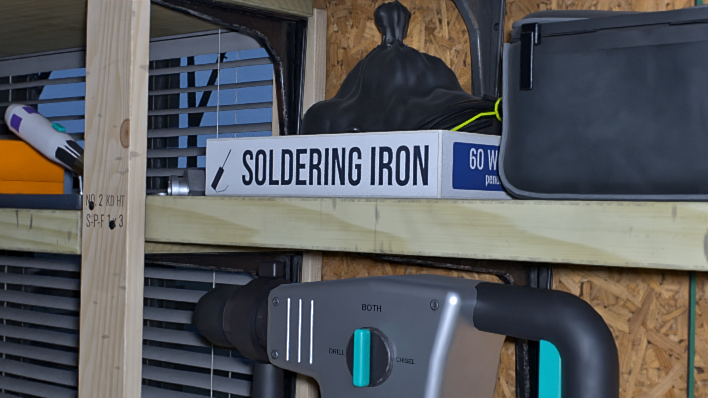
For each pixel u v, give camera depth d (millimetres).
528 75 713
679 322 949
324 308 841
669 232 650
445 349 775
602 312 996
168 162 1556
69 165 1042
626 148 685
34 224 1029
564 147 712
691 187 662
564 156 711
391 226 783
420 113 982
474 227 738
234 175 905
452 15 1108
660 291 961
